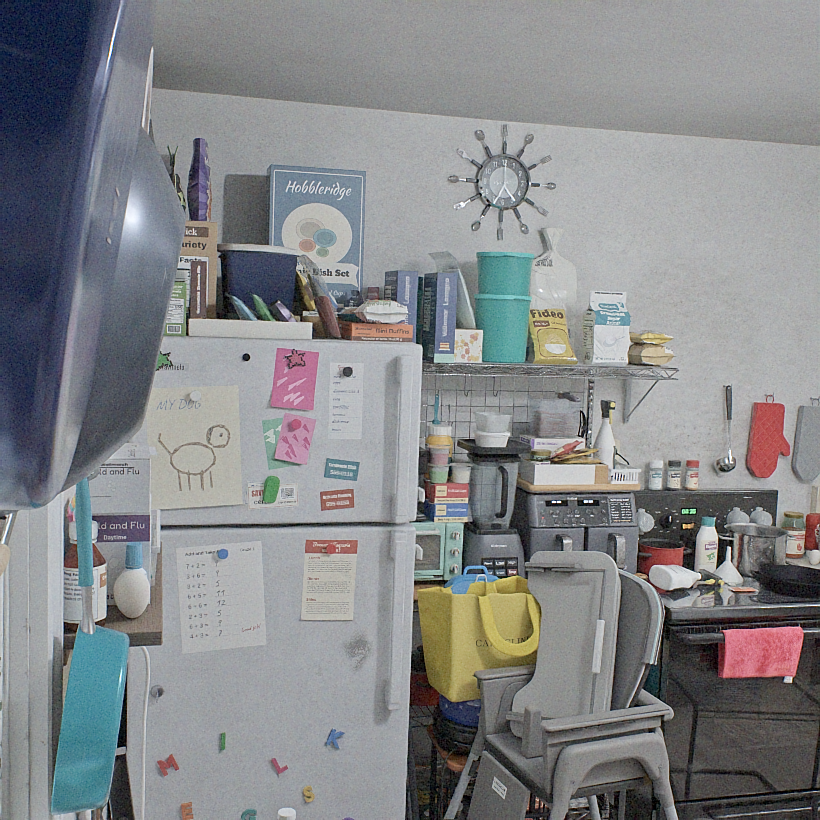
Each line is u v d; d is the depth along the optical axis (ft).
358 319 9.359
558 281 11.384
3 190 1.038
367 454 8.649
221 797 8.651
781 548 11.490
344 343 8.511
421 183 11.161
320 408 8.506
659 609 8.339
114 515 4.054
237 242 10.737
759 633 10.061
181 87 10.252
